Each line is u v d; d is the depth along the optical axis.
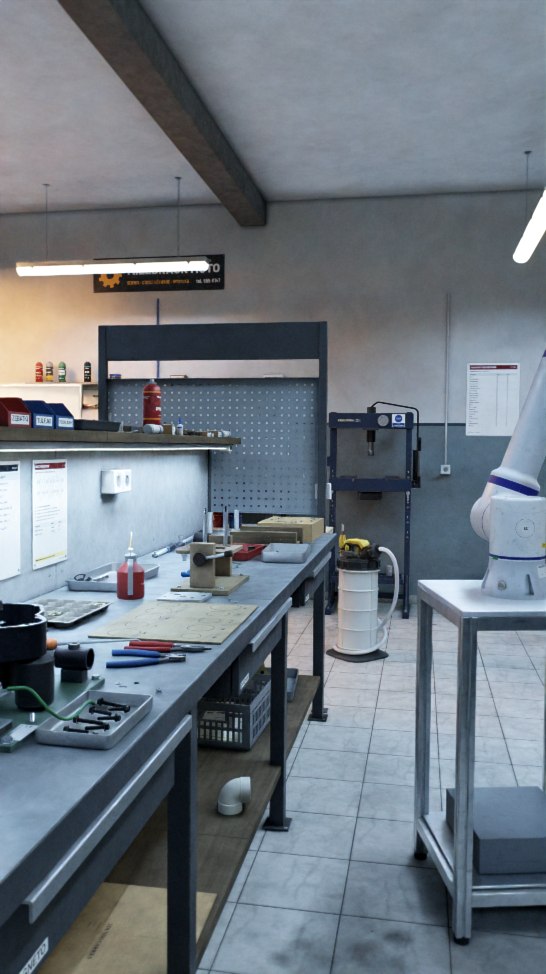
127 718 1.157
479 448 6.532
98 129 5.233
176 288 6.925
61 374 7.024
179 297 6.927
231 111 4.931
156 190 6.478
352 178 6.144
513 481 2.418
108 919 1.835
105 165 5.908
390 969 2.008
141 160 5.797
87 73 4.443
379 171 5.982
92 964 1.676
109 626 1.818
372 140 5.377
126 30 3.594
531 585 2.228
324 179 6.173
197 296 6.898
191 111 4.570
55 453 2.279
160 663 1.536
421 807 2.531
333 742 3.543
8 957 0.838
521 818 2.296
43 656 1.232
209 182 5.665
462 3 3.707
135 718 1.184
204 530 2.338
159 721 1.234
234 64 4.322
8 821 0.889
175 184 6.324
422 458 6.618
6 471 2.001
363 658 4.881
